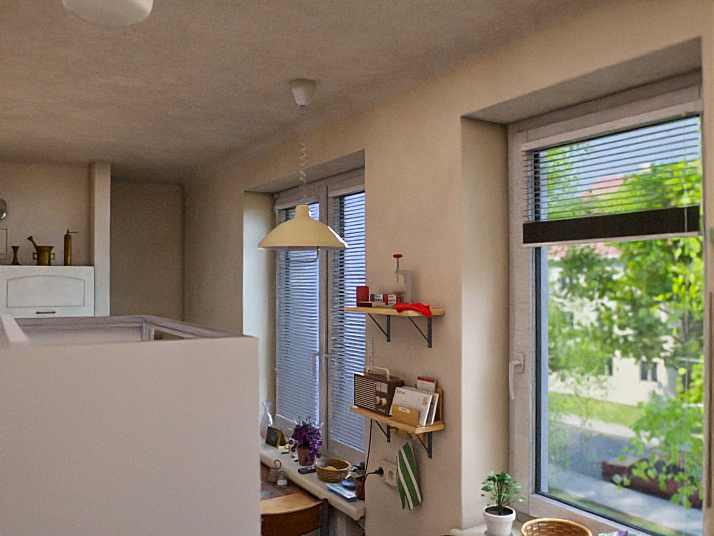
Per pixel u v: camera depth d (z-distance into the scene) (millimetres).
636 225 1829
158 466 1394
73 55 2273
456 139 2252
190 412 1435
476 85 2161
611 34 1690
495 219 2318
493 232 2312
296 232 2476
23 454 1249
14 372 1244
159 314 5118
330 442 3472
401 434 2504
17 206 4151
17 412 1246
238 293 4122
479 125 2285
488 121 2308
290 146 3454
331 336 3471
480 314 2271
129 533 1356
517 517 2292
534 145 2169
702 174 1684
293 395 3843
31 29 2025
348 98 2837
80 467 1307
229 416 1484
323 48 2239
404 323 2518
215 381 1468
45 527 1267
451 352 2266
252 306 4088
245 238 4070
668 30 1544
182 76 2533
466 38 2136
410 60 2364
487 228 2296
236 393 1494
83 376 1314
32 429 1260
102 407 1333
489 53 2105
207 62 2373
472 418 2243
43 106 2932
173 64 2390
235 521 1486
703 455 1638
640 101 1847
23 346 1260
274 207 4064
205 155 4143
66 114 3082
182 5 1872
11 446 1238
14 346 1251
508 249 2354
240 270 4094
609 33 1695
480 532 2187
